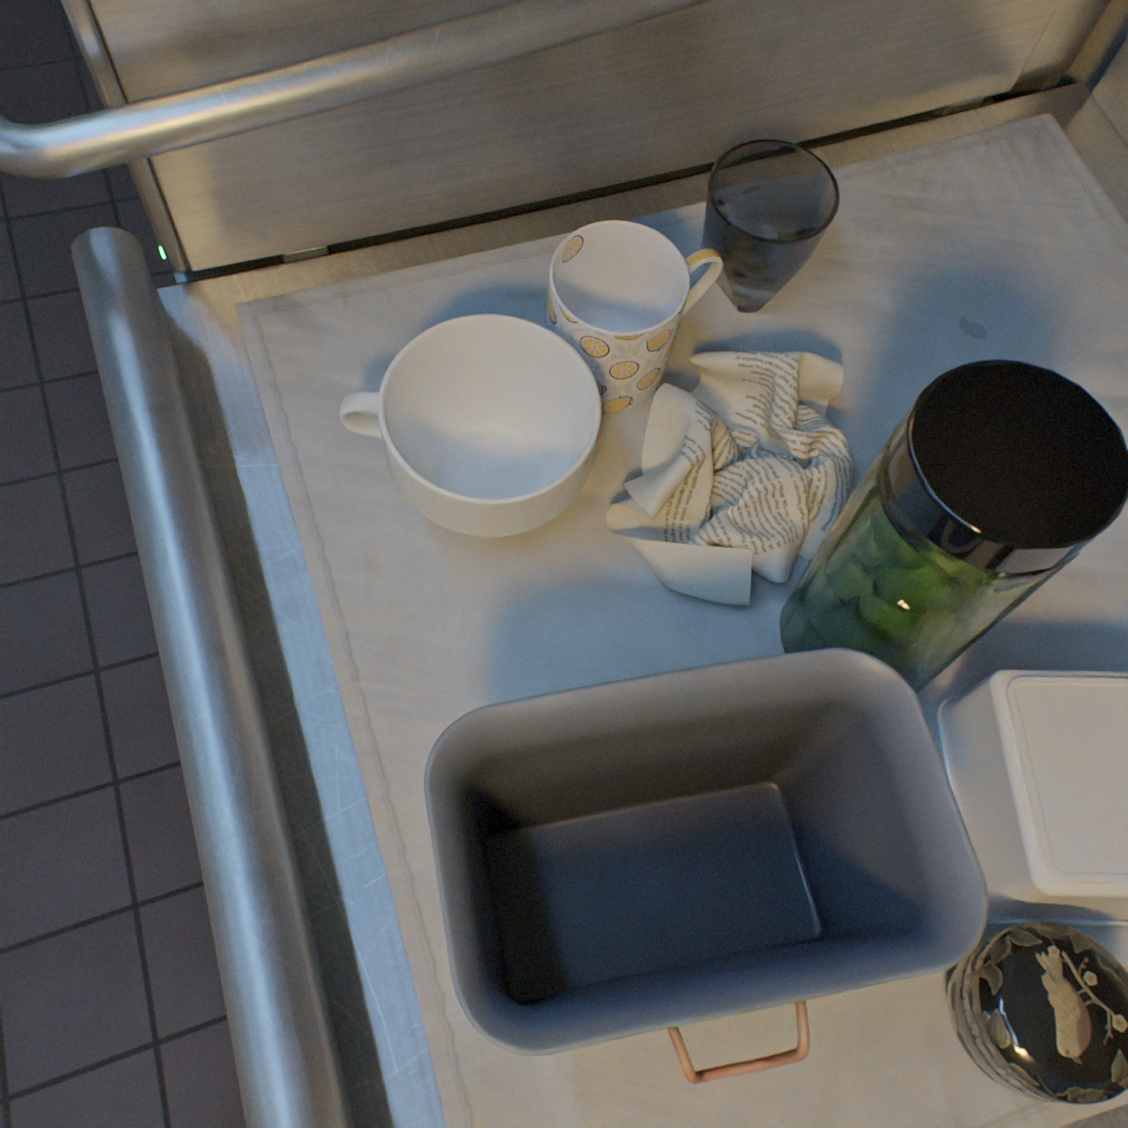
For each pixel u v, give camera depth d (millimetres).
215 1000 1334
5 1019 1315
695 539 627
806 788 561
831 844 537
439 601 631
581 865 569
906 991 558
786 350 722
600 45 659
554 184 747
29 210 1808
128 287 621
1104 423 455
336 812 578
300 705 601
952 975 536
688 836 579
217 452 664
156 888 1383
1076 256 768
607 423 689
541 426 664
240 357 693
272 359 693
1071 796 531
